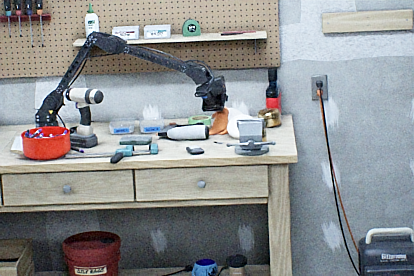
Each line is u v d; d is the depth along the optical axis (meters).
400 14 5.199
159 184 4.724
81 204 4.778
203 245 5.496
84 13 5.252
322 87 5.301
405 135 5.339
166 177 4.716
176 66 4.937
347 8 5.222
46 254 5.538
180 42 5.263
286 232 4.768
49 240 5.521
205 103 5.018
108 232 5.223
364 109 5.321
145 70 5.298
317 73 5.293
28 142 4.727
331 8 5.225
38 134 4.888
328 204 5.427
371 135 5.346
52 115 5.107
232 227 5.471
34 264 5.552
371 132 5.343
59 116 5.217
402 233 5.443
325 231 5.456
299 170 5.396
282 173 4.714
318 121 5.342
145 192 4.733
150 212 5.471
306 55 5.276
